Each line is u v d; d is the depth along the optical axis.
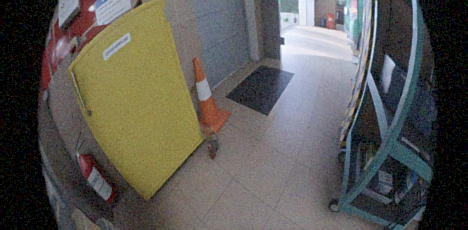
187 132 0.822
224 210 0.640
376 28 0.248
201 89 0.966
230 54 1.692
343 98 1.057
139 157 0.565
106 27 0.275
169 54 0.594
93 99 0.298
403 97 0.097
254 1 1.493
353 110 0.555
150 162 0.631
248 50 1.955
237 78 1.672
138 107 0.520
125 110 0.461
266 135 0.961
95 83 0.296
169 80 0.636
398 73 0.157
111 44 0.325
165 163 0.723
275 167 0.770
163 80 0.606
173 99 0.685
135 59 0.451
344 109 0.955
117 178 0.668
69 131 0.254
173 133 0.734
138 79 0.490
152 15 0.450
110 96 0.379
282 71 1.611
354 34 1.471
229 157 0.886
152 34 0.485
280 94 1.271
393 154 0.142
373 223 0.288
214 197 0.701
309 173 0.683
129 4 0.494
